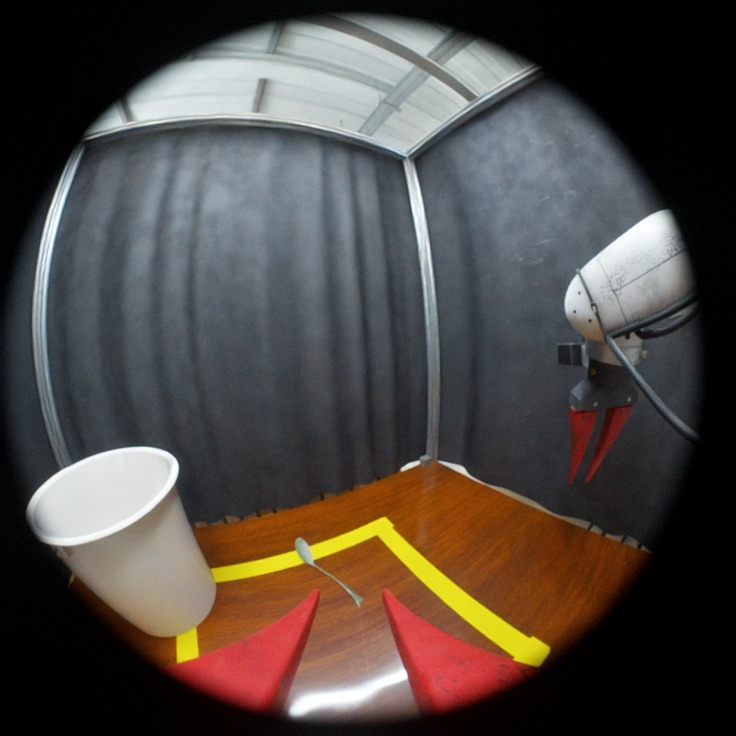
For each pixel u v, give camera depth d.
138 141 0.237
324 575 0.322
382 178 0.587
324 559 0.363
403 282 0.653
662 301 0.057
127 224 0.292
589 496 0.280
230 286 0.446
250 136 0.384
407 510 0.498
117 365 0.332
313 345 0.543
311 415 0.565
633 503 0.173
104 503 0.223
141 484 0.295
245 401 0.483
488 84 0.825
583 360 0.211
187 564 0.204
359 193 0.556
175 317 0.393
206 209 0.382
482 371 0.547
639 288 0.074
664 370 0.147
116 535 0.119
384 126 1.739
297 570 0.332
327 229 0.518
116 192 0.260
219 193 0.391
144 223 0.318
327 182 0.504
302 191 0.485
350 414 0.602
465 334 0.603
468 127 0.368
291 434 0.526
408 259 0.650
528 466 0.439
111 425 0.335
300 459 0.543
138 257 0.327
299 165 0.469
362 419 0.604
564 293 0.328
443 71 0.208
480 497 0.491
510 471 0.486
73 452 0.265
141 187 0.284
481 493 0.505
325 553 0.380
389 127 1.760
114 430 0.339
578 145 0.166
